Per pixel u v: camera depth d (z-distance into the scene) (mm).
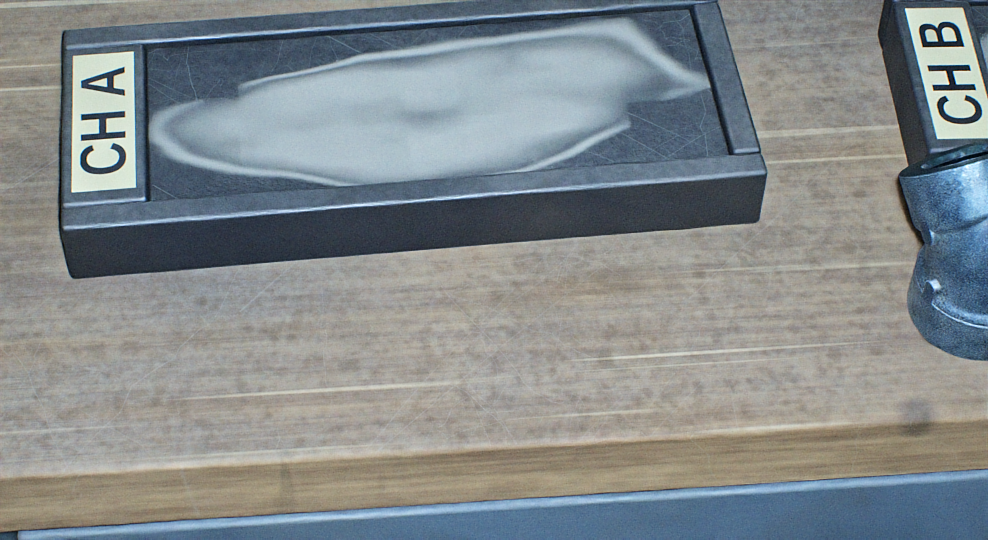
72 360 539
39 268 560
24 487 519
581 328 548
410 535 552
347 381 536
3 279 557
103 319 549
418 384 536
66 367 538
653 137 569
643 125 572
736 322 550
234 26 593
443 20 596
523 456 527
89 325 547
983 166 514
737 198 564
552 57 588
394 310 552
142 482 521
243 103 575
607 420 529
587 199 557
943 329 539
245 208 547
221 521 542
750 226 573
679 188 558
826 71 614
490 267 562
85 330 546
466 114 573
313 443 523
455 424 527
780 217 575
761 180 560
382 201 549
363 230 556
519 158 563
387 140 566
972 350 539
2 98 602
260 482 526
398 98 577
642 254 566
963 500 562
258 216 547
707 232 571
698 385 536
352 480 529
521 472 532
